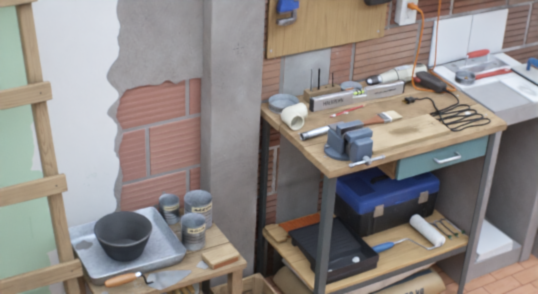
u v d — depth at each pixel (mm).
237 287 3028
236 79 3053
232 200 3310
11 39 2635
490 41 3713
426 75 3418
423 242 3488
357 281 3268
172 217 3130
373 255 3334
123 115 2988
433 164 3138
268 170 3445
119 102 2955
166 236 3062
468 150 3200
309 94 3250
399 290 3510
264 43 3146
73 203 3037
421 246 3430
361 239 3388
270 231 3470
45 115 2606
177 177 3230
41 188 2638
